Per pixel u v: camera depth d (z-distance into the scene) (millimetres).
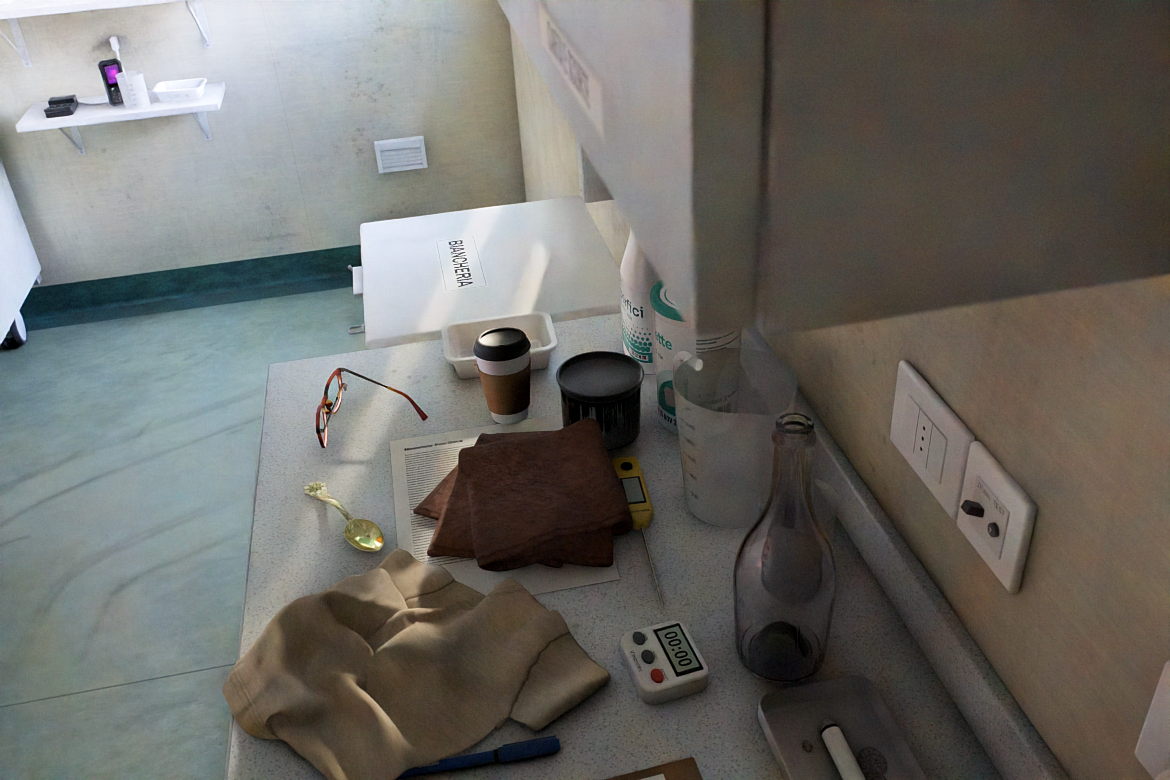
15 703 2120
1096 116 265
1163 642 625
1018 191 272
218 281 3603
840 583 1008
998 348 757
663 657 917
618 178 341
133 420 2972
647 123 290
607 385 1187
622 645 932
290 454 1234
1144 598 636
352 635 946
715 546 1062
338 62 3305
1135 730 666
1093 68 258
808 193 260
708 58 239
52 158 3285
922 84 251
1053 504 718
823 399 1118
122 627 2285
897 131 256
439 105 3439
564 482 1101
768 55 244
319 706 899
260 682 923
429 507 1129
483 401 1308
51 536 2558
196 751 1997
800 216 263
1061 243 283
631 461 1165
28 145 3250
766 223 263
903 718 872
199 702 2097
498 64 3408
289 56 3267
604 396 1153
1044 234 281
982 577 833
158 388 3110
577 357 1228
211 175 3410
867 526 1009
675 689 895
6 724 2076
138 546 2510
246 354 3251
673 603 998
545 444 1150
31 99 3183
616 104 327
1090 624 697
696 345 1148
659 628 945
